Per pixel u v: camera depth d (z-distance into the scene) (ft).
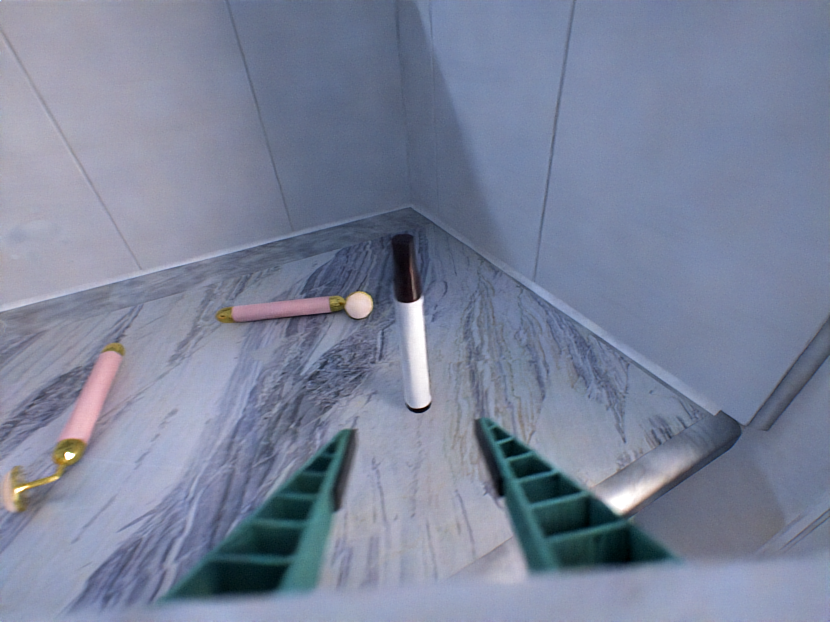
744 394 0.788
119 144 1.367
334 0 1.428
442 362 1.039
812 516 0.719
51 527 0.749
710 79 0.668
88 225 1.450
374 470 0.795
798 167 0.601
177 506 0.764
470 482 0.758
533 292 1.285
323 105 1.595
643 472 0.755
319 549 0.255
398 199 1.976
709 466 0.949
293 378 1.033
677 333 0.880
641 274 0.916
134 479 0.821
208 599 0.221
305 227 1.833
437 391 0.957
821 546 0.726
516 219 1.277
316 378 1.026
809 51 0.551
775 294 0.683
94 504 0.782
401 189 1.954
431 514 0.714
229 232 1.690
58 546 0.719
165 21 1.258
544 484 0.281
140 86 1.313
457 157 1.481
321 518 0.266
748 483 0.872
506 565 0.645
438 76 1.421
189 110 1.406
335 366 1.058
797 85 0.573
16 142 1.249
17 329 1.343
